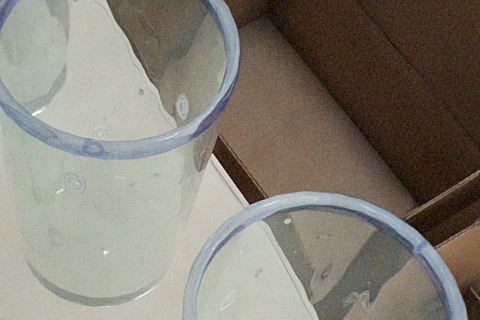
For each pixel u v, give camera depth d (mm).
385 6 1189
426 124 1220
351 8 1243
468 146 1171
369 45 1246
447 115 1178
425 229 1068
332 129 1351
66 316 420
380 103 1285
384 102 1276
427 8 1134
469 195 1049
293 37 1392
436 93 1177
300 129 1344
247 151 1317
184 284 434
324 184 1309
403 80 1220
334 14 1280
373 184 1320
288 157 1321
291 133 1339
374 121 1316
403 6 1164
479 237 965
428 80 1179
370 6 1210
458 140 1182
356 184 1316
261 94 1362
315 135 1343
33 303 421
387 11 1189
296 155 1324
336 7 1269
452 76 1144
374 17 1212
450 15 1109
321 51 1347
